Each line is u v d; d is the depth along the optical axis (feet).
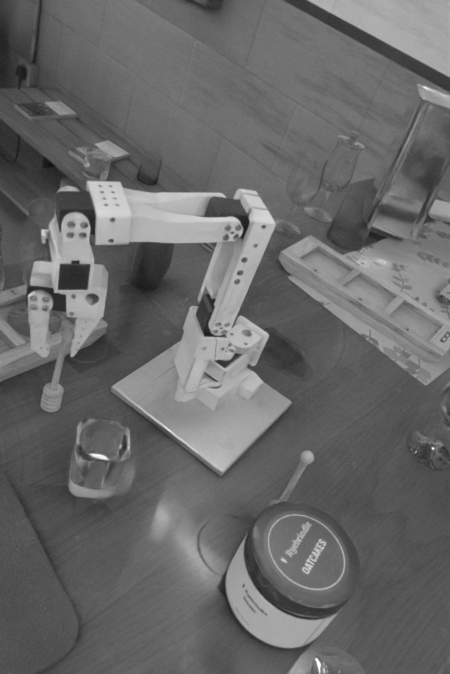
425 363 3.161
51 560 1.809
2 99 7.688
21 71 8.651
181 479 2.160
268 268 3.394
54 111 7.764
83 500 1.984
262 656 1.789
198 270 3.167
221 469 2.207
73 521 1.920
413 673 1.892
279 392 2.657
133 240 1.788
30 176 8.496
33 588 1.719
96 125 7.964
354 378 2.893
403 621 2.015
